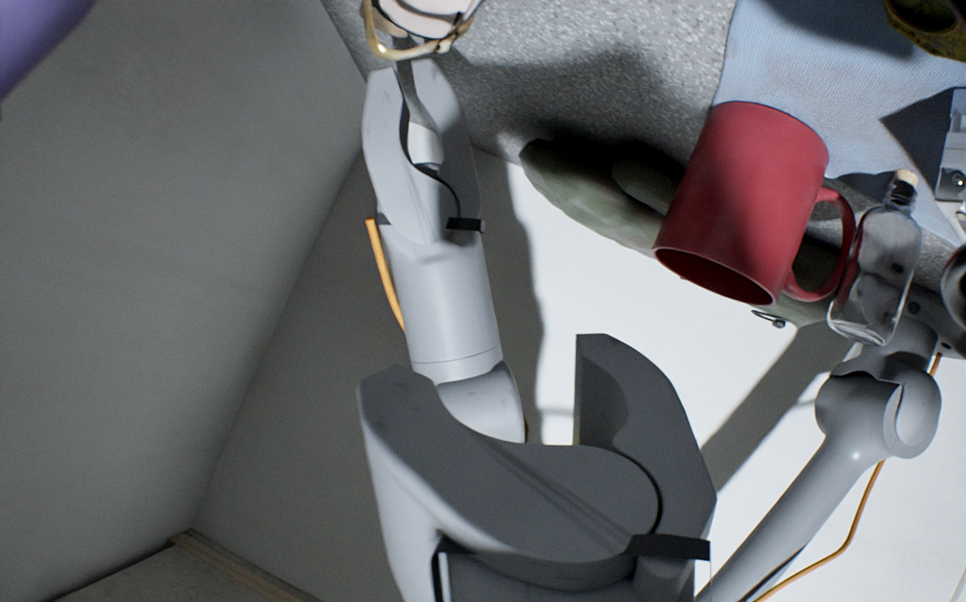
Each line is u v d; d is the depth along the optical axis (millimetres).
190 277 500
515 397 462
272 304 686
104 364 429
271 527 704
